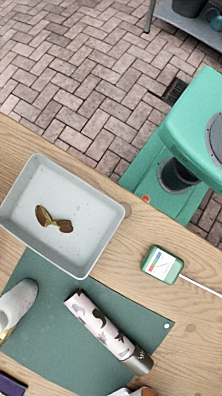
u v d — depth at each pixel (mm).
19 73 1384
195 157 518
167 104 1420
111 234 374
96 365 390
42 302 396
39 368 381
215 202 1382
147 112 1407
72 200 415
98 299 403
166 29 1485
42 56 1410
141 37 1463
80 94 1393
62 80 1396
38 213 401
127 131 1387
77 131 1371
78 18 1453
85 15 1460
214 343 410
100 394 383
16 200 402
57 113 1378
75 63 1412
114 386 387
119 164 1366
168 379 397
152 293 413
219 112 526
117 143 1377
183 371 400
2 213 379
